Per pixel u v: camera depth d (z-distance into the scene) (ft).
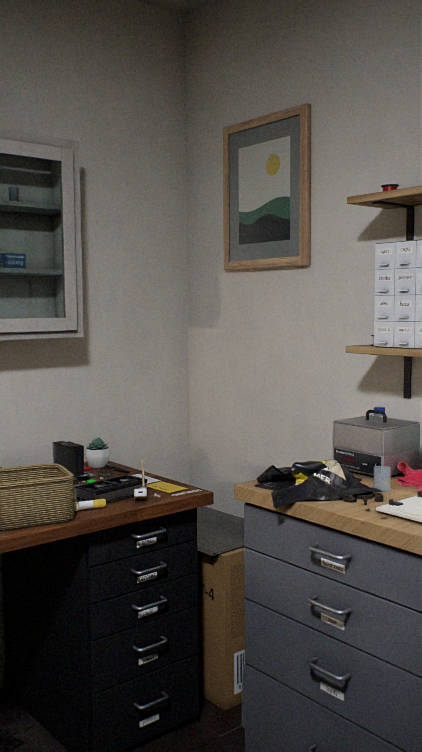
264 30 8.255
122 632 6.878
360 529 5.109
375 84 7.137
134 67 8.915
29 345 8.274
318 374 7.961
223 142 8.788
